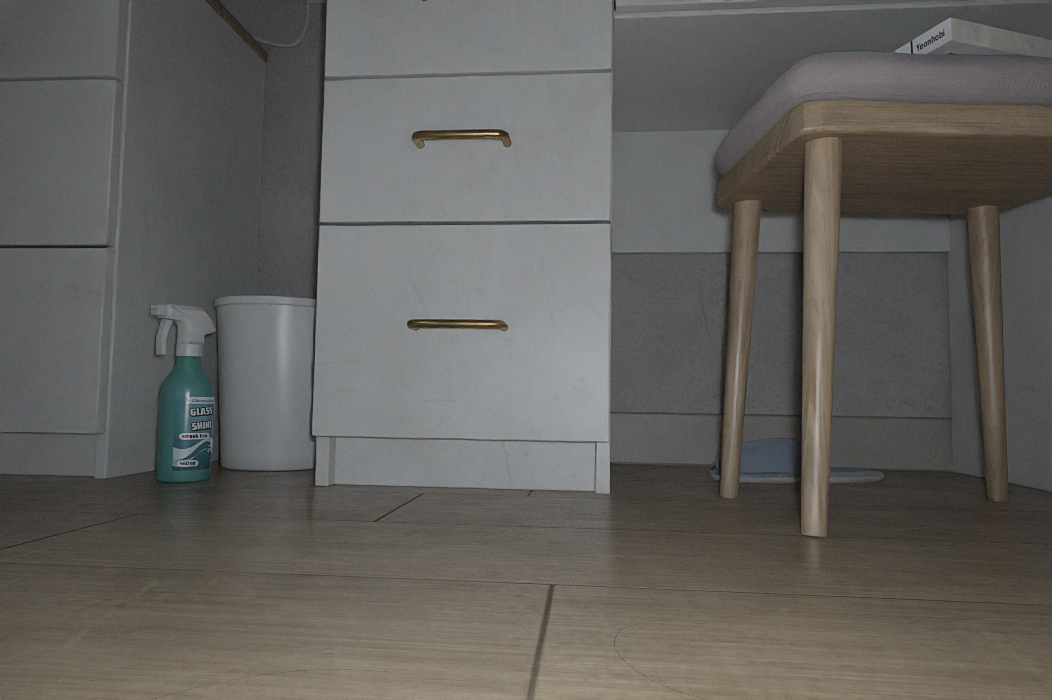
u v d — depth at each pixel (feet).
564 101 2.817
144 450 3.258
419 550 1.709
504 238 2.802
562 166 2.800
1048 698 0.907
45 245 3.039
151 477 3.081
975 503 2.678
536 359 2.758
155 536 1.828
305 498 2.530
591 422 2.722
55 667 0.957
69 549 1.665
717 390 4.108
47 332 2.997
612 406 4.158
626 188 4.121
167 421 2.917
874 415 4.019
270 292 4.399
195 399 2.947
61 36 3.084
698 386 4.120
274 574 1.462
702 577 1.492
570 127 2.808
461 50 2.871
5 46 3.105
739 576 1.506
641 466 3.929
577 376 2.739
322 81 4.461
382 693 0.888
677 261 4.180
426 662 0.993
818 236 2.032
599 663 0.999
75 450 3.089
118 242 3.068
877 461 3.966
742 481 3.203
